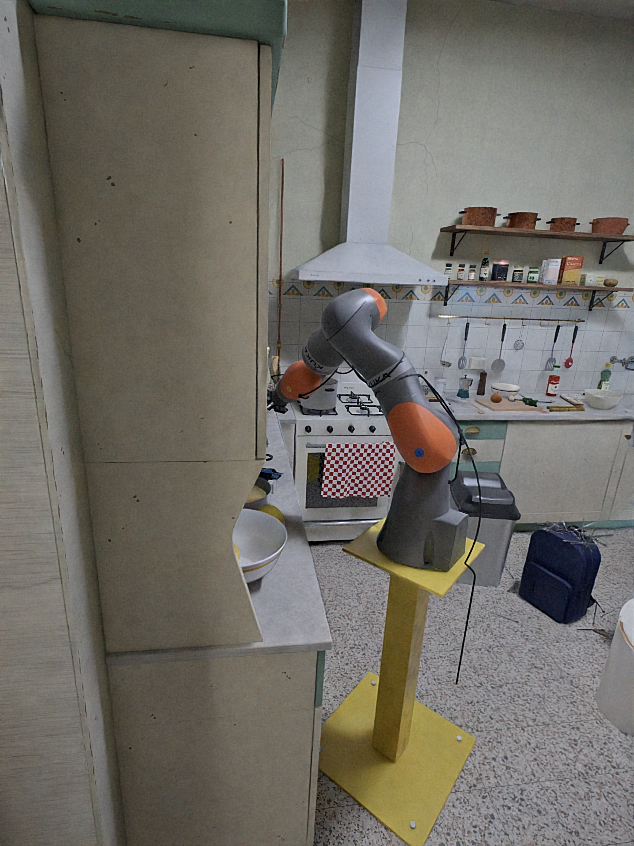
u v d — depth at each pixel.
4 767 0.815
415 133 2.851
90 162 0.685
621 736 1.807
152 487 0.853
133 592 0.914
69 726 0.807
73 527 0.741
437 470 1.281
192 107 0.682
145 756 1.046
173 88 0.672
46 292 0.641
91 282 0.734
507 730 1.809
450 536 1.325
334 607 2.433
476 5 2.691
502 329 3.245
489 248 3.129
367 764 1.646
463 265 2.987
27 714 0.788
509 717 1.863
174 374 0.796
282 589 1.164
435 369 3.331
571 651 2.214
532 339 3.365
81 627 0.778
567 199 3.102
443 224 3.039
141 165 0.695
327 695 1.923
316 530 2.917
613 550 3.083
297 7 2.575
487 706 1.907
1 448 0.646
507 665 2.116
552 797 1.581
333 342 1.302
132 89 0.665
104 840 0.908
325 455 2.682
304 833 1.199
